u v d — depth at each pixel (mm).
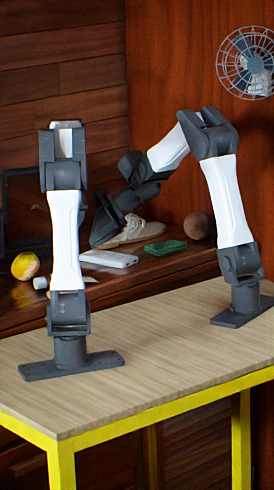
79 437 2107
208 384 2292
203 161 2594
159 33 3239
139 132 3389
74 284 2310
